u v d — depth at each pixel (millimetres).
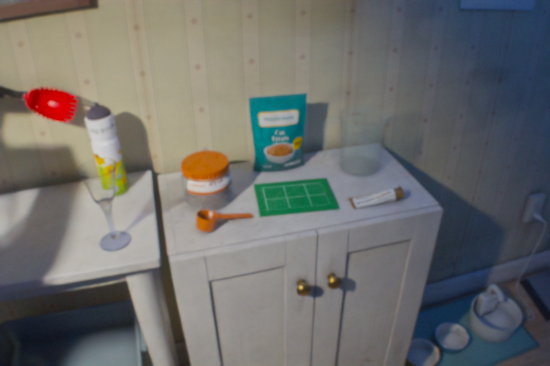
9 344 1215
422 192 1098
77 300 1323
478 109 1377
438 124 1362
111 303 1284
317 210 1033
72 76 990
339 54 1153
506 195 1628
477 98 1353
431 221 1052
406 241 1074
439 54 1234
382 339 1262
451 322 1681
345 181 1140
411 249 1082
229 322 1047
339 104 1231
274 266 983
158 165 1173
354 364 1289
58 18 915
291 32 1088
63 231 941
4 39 900
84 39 956
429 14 1160
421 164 1426
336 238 991
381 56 1189
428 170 1448
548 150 1573
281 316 1086
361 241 1018
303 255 989
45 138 1045
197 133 1158
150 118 1101
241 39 1063
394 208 1043
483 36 1242
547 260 1933
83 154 1096
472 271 1810
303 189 1104
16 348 1227
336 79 1189
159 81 1059
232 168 1195
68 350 1233
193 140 1165
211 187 1000
